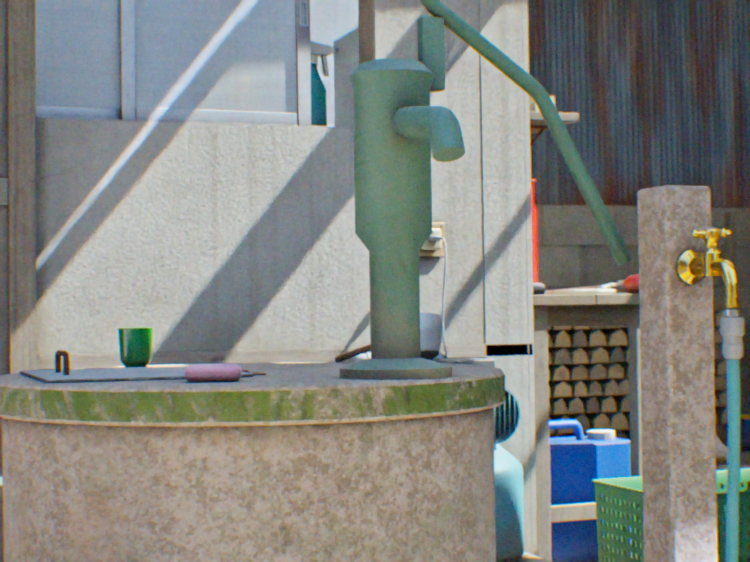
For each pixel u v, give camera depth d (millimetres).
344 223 3310
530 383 3475
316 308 3278
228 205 3208
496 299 3447
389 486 2050
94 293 3090
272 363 2787
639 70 6667
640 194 2234
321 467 2000
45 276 3052
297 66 3306
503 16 3477
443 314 3261
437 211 3398
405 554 2064
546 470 3554
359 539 2021
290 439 1989
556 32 6518
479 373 2228
